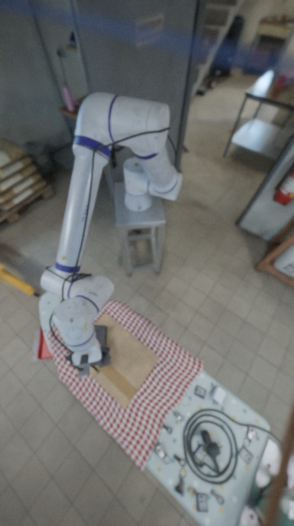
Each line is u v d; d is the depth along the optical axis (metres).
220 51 0.083
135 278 1.984
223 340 1.692
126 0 0.892
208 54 0.087
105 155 0.586
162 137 0.555
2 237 2.243
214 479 0.662
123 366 0.825
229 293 1.902
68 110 1.984
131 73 1.123
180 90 1.566
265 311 1.814
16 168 2.039
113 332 0.892
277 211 1.891
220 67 4.149
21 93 2.343
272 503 0.143
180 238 2.228
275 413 1.443
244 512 0.639
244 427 0.729
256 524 0.626
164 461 0.684
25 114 2.492
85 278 0.678
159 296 1.889
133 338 0.879
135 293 1.905
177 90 1.536
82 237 0.594
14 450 1.348
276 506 0.142
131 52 1.052
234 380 1.546
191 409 0.756
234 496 0.643
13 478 1.280
